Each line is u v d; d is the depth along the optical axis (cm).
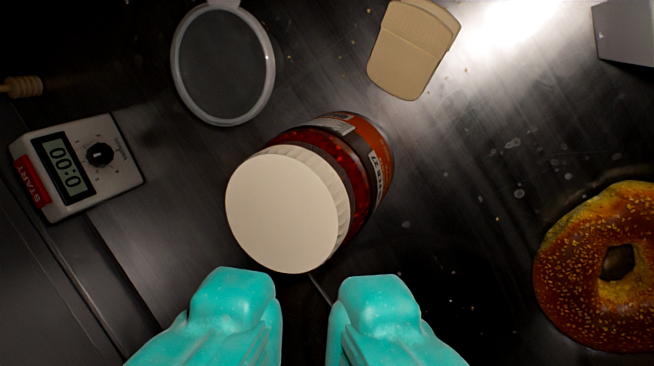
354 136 24.3
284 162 19.9
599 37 21.7
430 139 27.9
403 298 8.6
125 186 37.0
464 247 29.2
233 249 37.2
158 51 33.9
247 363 7.5
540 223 26.8
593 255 23.8
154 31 33.5
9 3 38.6
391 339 8.1
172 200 38.2
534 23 23.8
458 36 25.4
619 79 23.0
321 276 34.3
